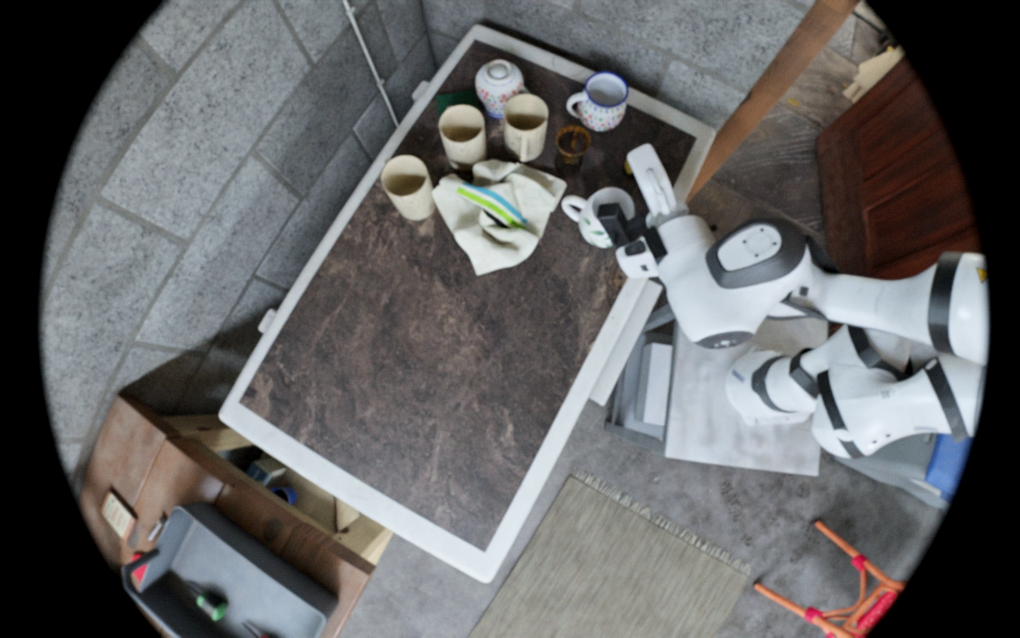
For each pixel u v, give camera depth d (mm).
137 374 751
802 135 1780
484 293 771
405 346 753
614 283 774
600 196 748
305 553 661
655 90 921
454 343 754
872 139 1399
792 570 1447
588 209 706
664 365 1344
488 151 823
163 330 772
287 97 786
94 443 694
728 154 1019
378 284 774
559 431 727
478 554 690
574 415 734
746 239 466
